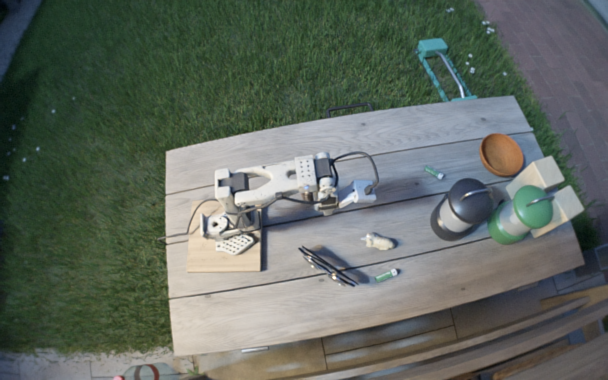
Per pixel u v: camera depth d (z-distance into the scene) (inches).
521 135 32.23
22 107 64.82
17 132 60.55
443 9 68.75
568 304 33.70
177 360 44.18
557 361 13.89
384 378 23.95
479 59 61.02
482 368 42.20
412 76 61.13
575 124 56.65
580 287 45.24
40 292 46.83
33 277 48.69
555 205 23.90
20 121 61.69
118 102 61.22
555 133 55.91
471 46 61.79
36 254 50.72
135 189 54.56
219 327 26.54
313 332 26.22
